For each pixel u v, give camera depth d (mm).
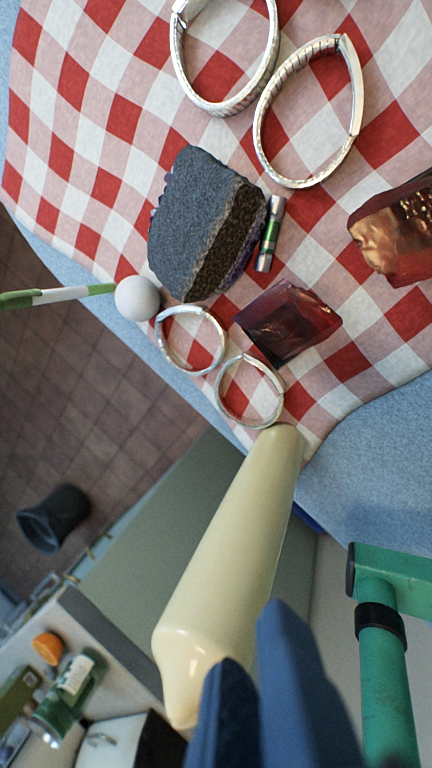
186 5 202
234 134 231
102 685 663
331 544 1069
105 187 285
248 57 211
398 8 177
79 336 1503
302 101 209
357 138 201
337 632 794
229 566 161
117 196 284
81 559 1597
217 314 291
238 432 333
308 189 224
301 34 196
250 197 208
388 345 245
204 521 907
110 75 247
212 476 1046
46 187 308
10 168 315
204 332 303
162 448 1581
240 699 92
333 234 231
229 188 203
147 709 616
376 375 257
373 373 257
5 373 1844
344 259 235
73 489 2004
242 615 144
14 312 1613
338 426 288
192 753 78
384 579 227
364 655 190
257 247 255
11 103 288
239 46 210
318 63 198
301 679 69
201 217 222
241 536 178
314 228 234
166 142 251
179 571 766
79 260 326
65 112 272
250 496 208
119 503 1908
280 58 205
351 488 308
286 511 215
